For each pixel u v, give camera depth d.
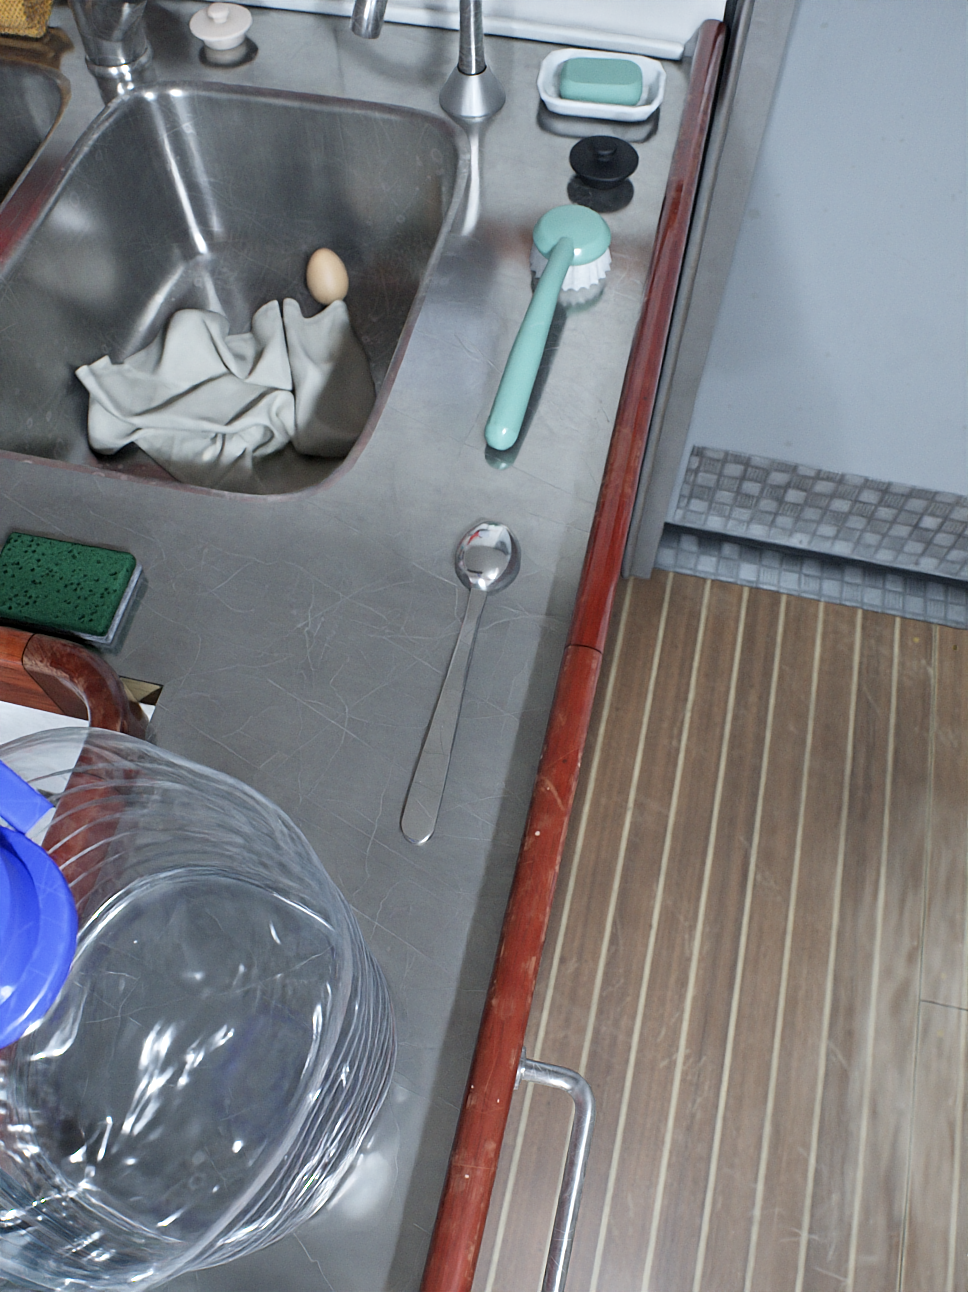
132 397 0.968
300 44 0.950
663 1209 1.323
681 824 1.564
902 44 0.982
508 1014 0.516
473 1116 0.494
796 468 1.573
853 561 1.745
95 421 0.942
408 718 0.634
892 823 1.563
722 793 1.586
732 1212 1.321
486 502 0.707
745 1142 1.360
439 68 0.931
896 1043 1.416
